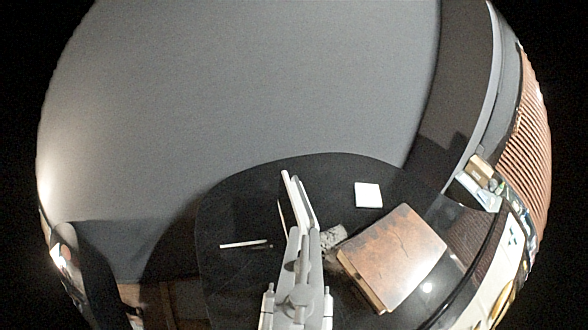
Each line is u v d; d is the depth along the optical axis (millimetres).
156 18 313
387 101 911
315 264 243
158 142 571
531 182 459
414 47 735
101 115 385
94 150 426
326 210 612
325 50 616
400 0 524
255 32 489
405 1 530
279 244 516
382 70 768
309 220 416
